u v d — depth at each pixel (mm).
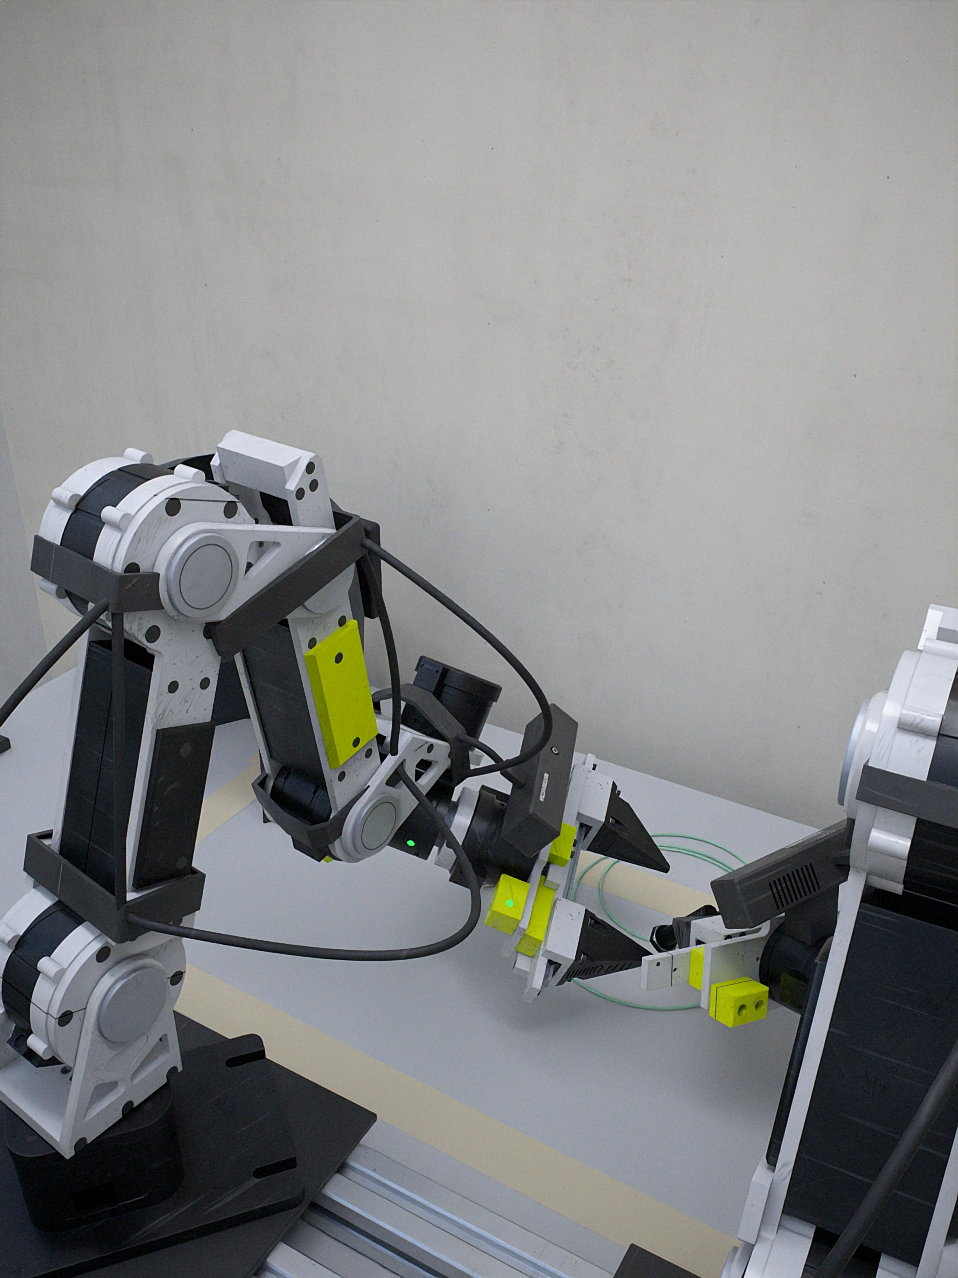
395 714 707
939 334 887
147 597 531
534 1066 811
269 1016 849
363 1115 718
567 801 842
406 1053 821
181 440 1313
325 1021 846
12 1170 669
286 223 1126
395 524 1217
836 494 979
